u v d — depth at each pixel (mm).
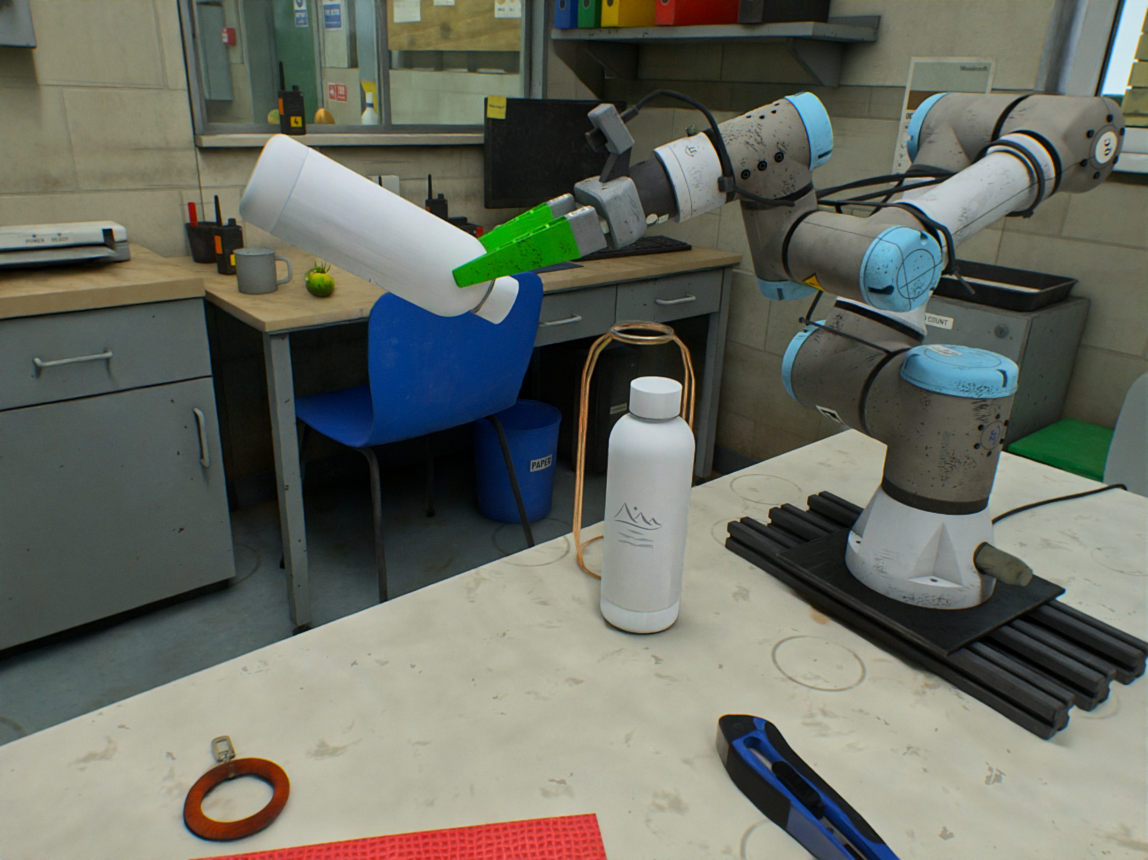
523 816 573
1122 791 616
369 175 2489
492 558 2334
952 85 2074
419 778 600
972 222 693
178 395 1875
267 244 2361
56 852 535
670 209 719
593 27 2597
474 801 583
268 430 2527
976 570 752
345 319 1782
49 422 1730
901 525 760
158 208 2161
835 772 620
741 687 704
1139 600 852
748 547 893
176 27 2069
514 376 2016
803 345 859
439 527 2484
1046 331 1831
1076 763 640
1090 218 1914
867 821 580
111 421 1803
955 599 753
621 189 676
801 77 2371
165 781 590
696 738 647
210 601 2099
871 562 778
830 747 644
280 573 2226
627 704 679
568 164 2711
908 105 2163
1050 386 1941
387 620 771
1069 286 1892
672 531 727
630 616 753
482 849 544
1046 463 1778
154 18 2035
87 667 1856
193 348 1865
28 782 586
